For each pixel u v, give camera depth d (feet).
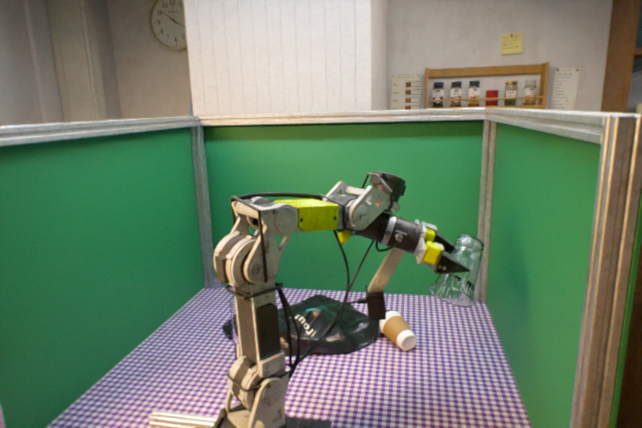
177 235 4.327
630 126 1.438
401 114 4.121
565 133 1.888
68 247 2.948
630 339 4.975
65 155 2.908
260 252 2.089
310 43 4.574
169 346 3.713
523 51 5.841
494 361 3.361
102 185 3.262
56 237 2.847
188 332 3.937
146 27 6.927
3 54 5.924
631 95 5.545
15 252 2.553
